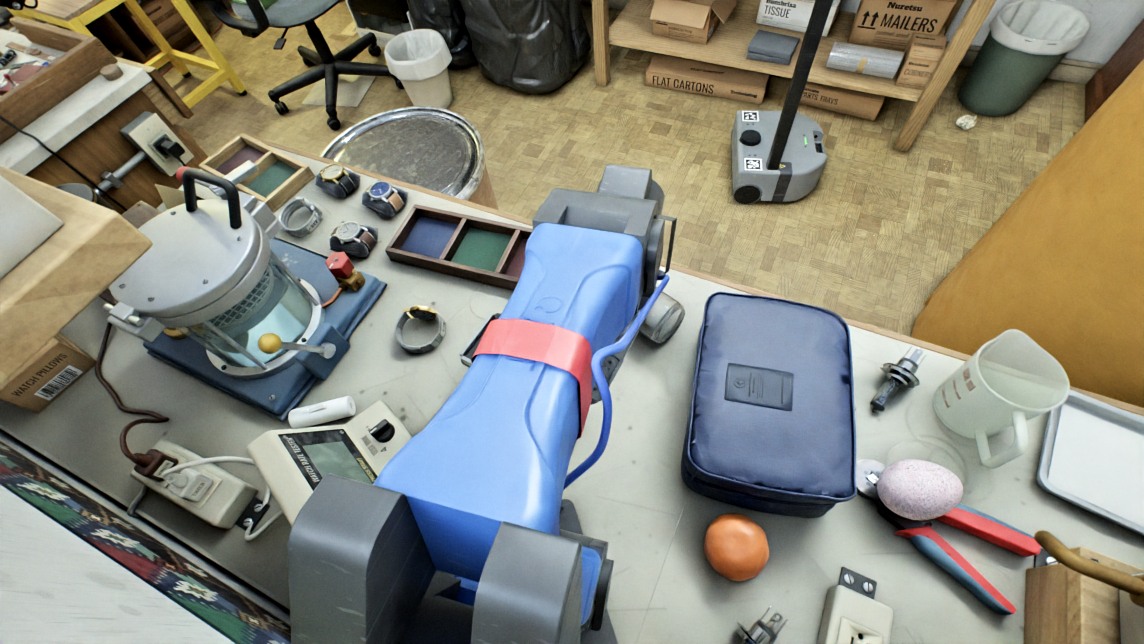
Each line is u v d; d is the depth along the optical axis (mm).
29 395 700
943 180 1941
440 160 1251
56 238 193
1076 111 2063
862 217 1884
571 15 2235
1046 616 482
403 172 1241
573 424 231
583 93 2375
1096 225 956
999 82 1973
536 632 146
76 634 311
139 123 1100
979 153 1994
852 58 1943
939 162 1988
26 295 183
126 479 658
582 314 244
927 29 1963
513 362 218
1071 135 2001
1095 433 587
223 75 2470
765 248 1848
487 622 150
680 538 570
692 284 737
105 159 1089
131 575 448
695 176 2053
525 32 2134
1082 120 2036
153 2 2684
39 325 189
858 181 1972
